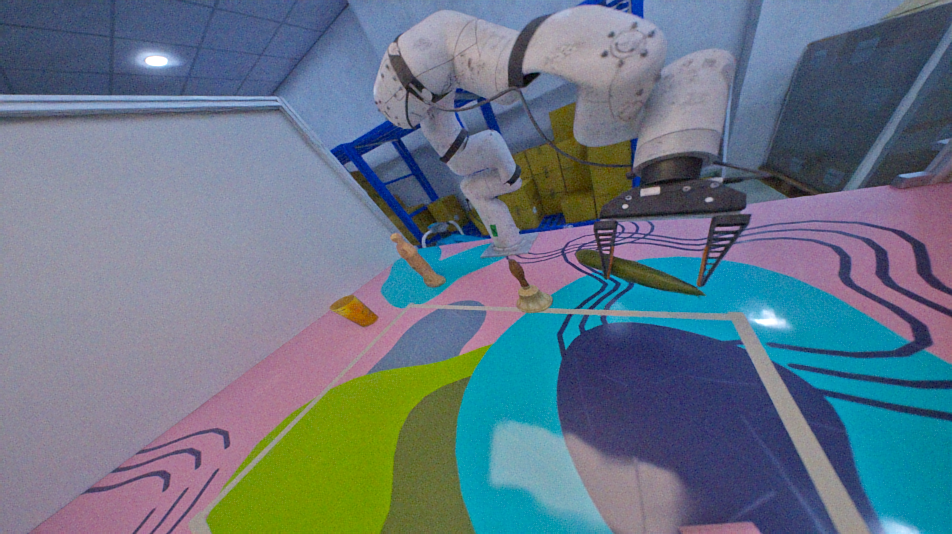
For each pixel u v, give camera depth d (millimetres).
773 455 217
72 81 2138
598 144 315
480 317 537
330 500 306
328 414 434
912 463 189
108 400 493
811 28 1602
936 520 166
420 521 258
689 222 595
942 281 295
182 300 582
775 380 263
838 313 302
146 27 1911
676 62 235
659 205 261
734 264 428
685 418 261
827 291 331
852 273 342
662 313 388
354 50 2742
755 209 552
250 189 700
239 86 3081
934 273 306
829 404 233
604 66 209
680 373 301
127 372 513
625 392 303
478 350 450
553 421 301
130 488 435
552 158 2416
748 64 1805
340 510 292
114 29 1836
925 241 348
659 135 246
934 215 381
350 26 2573
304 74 3152
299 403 485
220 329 633
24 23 1591
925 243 345
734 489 207
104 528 380
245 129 698
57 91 2180
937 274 304
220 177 649
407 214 3240
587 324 419
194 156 611
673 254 508
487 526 238
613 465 246
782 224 478
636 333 372
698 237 531
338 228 909
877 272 331
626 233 649
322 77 3107
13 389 418
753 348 299
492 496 257
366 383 472
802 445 216
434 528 249
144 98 534
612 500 225
